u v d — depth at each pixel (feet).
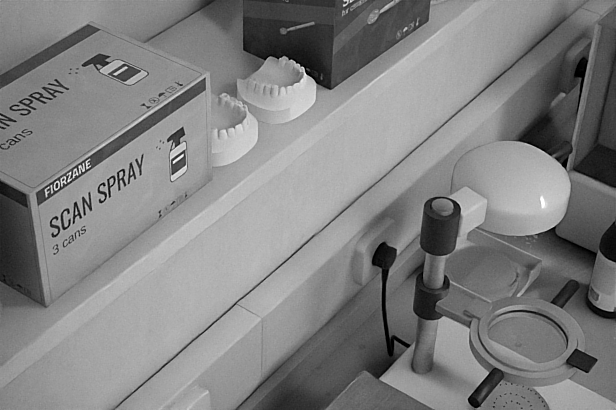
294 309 5.432
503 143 5.461
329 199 5.633
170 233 3.267
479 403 4.885
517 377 4.994
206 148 3.359
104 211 3.074
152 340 4.837
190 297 4.947
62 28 3.675
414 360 5.641
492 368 5.041
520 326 6.413
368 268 5.782
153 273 4.645
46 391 4.373
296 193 5.341
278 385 5.834
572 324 5.231
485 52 6.462
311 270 5.448
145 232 3.267
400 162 6.127
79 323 3.066
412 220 6.150
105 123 3.028
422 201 6.158
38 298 3.026
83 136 2.983
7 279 3.070
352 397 4.960
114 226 3.136
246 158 3.537
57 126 3.011
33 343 2.942
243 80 3.703
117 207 3.114
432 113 6.210
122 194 3.110
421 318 5.453
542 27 7.010
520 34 6.772
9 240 2.963
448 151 6.184
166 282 4.748
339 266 5.645
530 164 5.341
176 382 4.902
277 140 3.610
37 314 3.012
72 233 2.997
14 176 2.851
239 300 5.279
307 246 5.574
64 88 3.141
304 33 3.772
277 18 3.814
